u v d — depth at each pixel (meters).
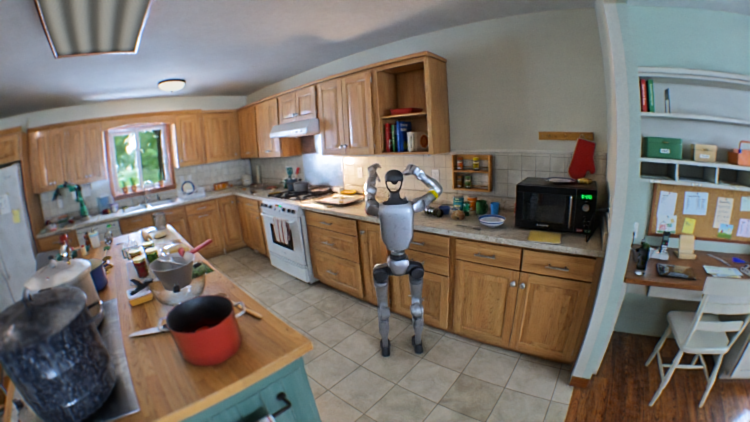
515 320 1.632
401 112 2.325
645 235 1.511
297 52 2.576
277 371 0.738
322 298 2.702
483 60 2.049
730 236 1.052
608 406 1.067
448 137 2.337
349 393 1.517
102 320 0.731
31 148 1.714
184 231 3.315
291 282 3.040
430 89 2.069
